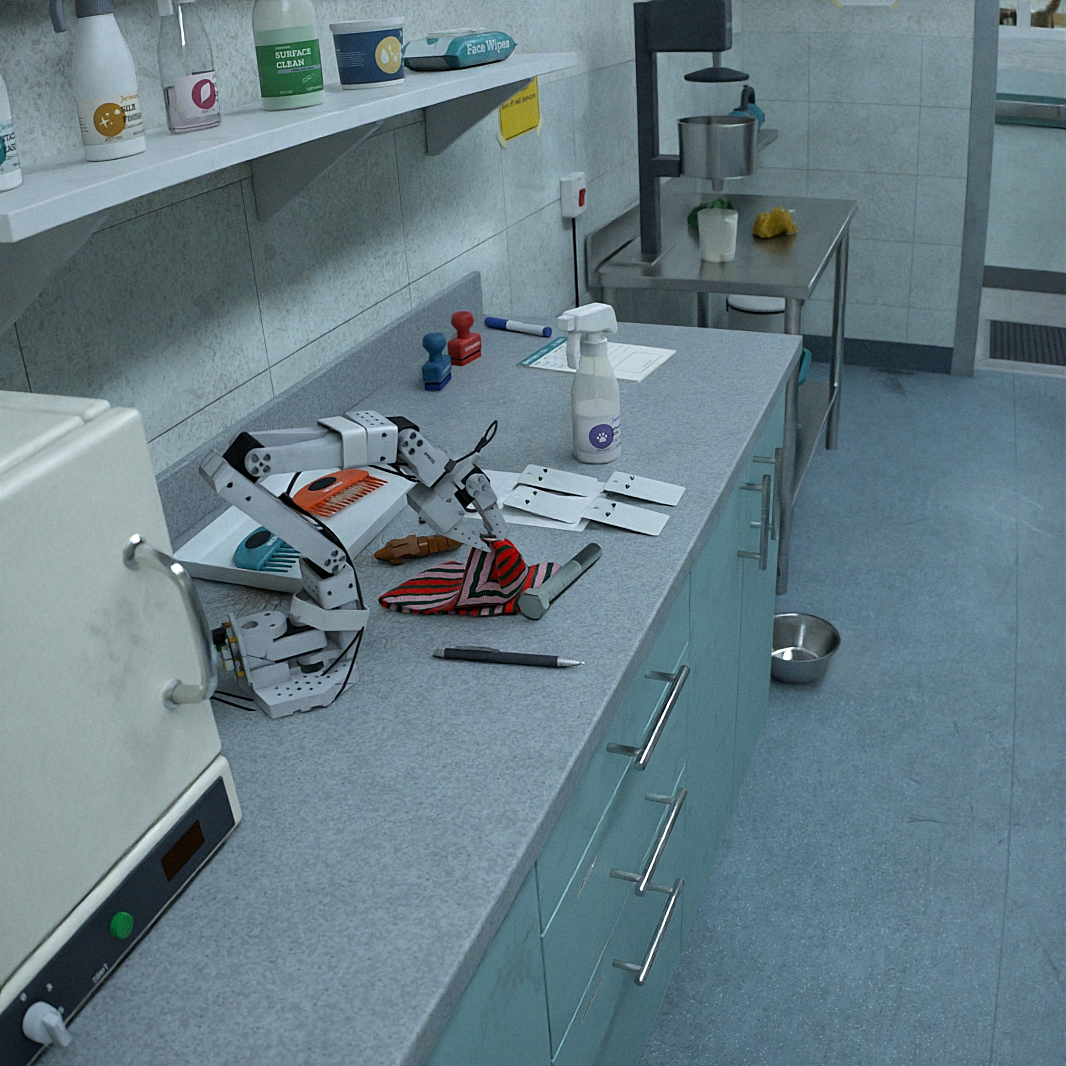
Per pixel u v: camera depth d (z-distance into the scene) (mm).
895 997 1626
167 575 652
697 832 1596
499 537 1040
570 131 2311
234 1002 672
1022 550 2832
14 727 580
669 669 1267
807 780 2107
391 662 1015
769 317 3671
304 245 1454
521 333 1866
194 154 901
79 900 643
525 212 2143
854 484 3241
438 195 1793
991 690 2309
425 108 1699
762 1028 1601
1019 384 3898
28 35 951
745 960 1725
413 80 1379
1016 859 1861
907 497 3146
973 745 2154
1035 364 4070
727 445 1403
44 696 601
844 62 3644
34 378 1041
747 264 2501
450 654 1007
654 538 1196
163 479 1228
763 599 1886
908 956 1696
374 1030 651
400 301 1724
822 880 1869
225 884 769
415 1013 662
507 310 2124
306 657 969
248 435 874
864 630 2555
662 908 1434
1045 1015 1551
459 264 1902
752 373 1632
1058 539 2870
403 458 962
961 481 3217
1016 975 1631
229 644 924
